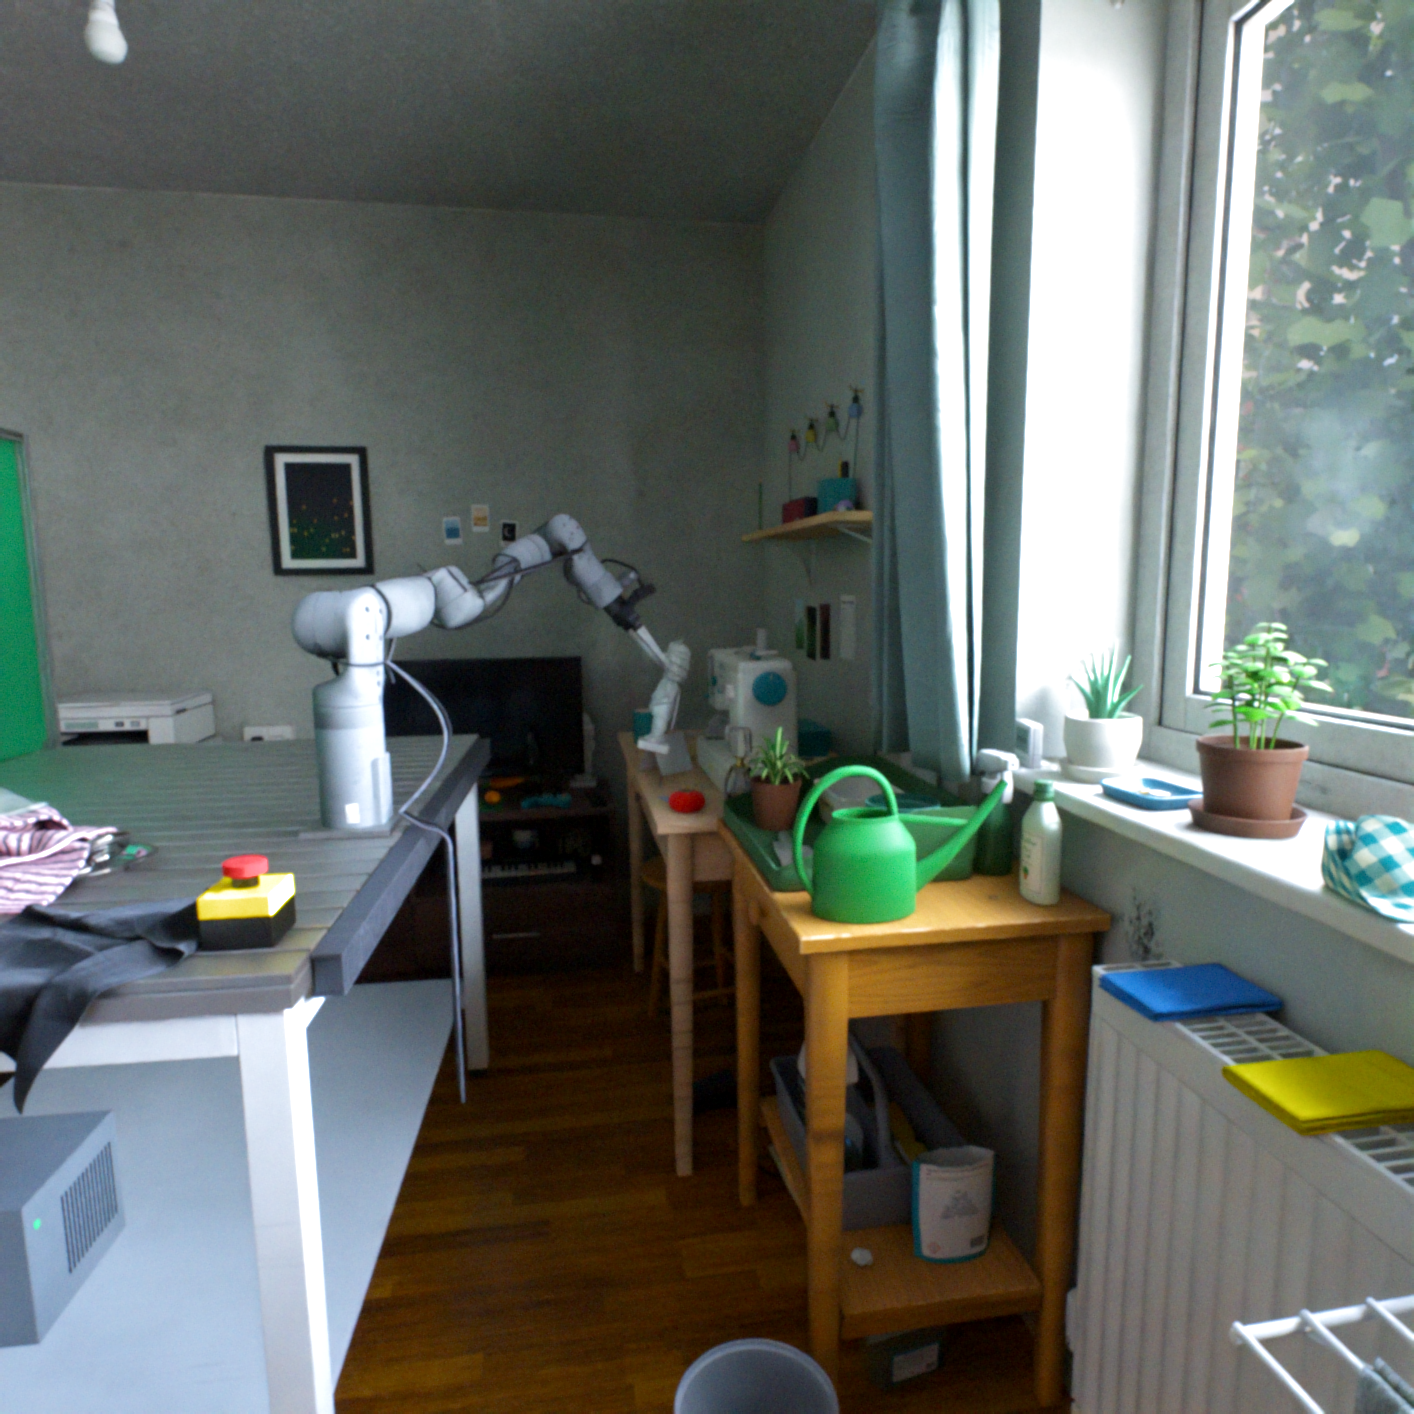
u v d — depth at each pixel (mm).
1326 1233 728
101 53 1464
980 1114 1644
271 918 892
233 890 902
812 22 1938
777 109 2292
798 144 2476
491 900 2736
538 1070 2265
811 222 2495
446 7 1876
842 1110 1202
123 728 2556
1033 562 1440
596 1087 2186
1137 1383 990
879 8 1449
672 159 2557
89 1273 1281
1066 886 1338
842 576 2329
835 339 2322
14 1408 1076
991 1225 1369
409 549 2984
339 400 2888
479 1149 1950
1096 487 1440
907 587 1456
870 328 2069
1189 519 1375
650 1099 2133
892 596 1532
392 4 1865
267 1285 884
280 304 2823
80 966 829
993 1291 1285
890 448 1490
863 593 2175
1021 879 1267
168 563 2869
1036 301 1384
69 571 2825
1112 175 1377
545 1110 2092
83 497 2804
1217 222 1301
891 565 1523
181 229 2751
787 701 1871
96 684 2881
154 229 2739
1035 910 1218
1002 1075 1555
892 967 1193
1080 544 1449
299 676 2980
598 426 3032
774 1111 1728
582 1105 2111
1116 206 1385
